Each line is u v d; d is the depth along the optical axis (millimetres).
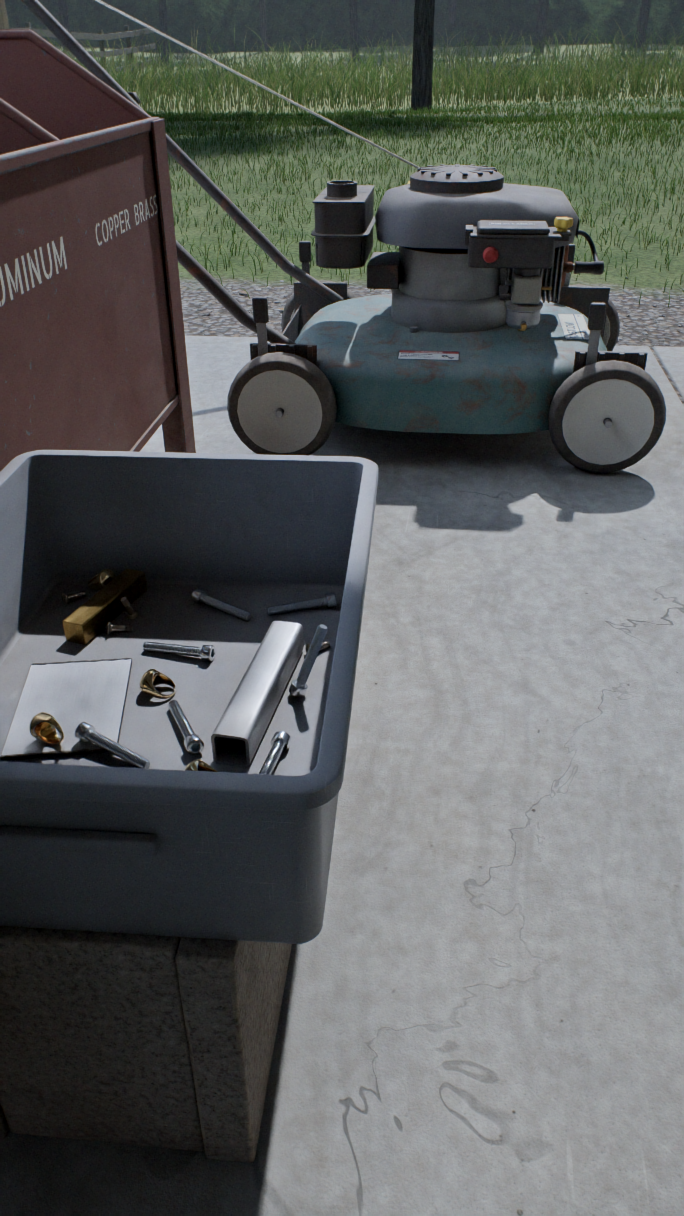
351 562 605
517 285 1448
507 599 1174
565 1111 613
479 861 800
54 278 936
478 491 1455
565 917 748
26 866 476
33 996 524
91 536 803
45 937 500
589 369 1425
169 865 466
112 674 695
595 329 1421
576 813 849
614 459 1485
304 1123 608
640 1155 589
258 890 471
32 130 939
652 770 897
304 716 654
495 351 1531
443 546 1298
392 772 899
